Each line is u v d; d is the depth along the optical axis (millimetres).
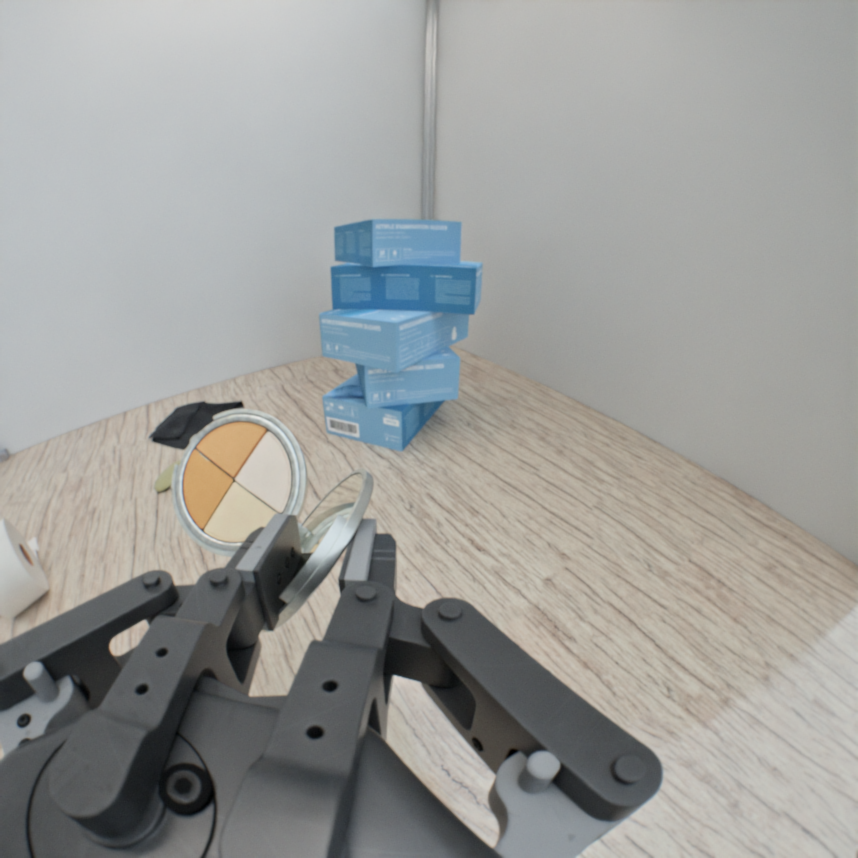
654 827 100
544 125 441
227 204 511
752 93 179
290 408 560
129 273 456
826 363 243
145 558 276
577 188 454
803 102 136
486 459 449
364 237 379
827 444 260
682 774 125
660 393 466
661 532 330
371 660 51
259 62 379
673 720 162
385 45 473
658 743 150
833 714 109
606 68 305
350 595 75
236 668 67
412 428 477
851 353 211
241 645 73
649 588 270
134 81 271
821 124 134
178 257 503
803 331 260
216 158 450
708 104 232
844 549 244
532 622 254
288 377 675
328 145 556
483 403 585
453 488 400
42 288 350
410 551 320
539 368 658
